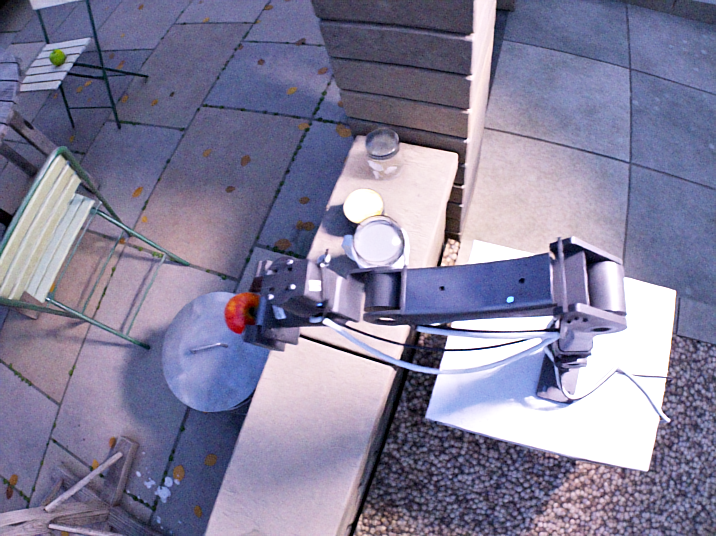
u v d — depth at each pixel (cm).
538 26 183.4
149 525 130.4
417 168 99.7
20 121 139.2
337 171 169.5
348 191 100.4
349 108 98.8
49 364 160.5
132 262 170.8
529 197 152.4
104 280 170.3
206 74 205.7
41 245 101.5
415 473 117.0
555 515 105.4
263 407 85.2
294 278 50.0
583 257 42.5
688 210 139.7
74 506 116.3
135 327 159.5
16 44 276.9
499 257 89.0
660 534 96.7
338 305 53.3
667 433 107.0
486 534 107.1
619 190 147.5
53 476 136.8
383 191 98.9
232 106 193.1
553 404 76.7
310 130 179.4
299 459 80.3
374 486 117.4
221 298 123.7
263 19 215.2
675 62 164.9
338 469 78.5
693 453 103.0
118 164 193.7
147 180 185.9
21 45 273.7
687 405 108.5
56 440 147.1
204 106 196.3
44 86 161.1
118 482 133.0
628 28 176.5
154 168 187.8
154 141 194.4
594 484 106.5
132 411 147.0
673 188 143.9
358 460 78.6
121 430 144.9
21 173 209.7
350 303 55.5
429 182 97.8
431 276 49.8
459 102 84.7
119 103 211.7
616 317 41.9
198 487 133.6
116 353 156.8
